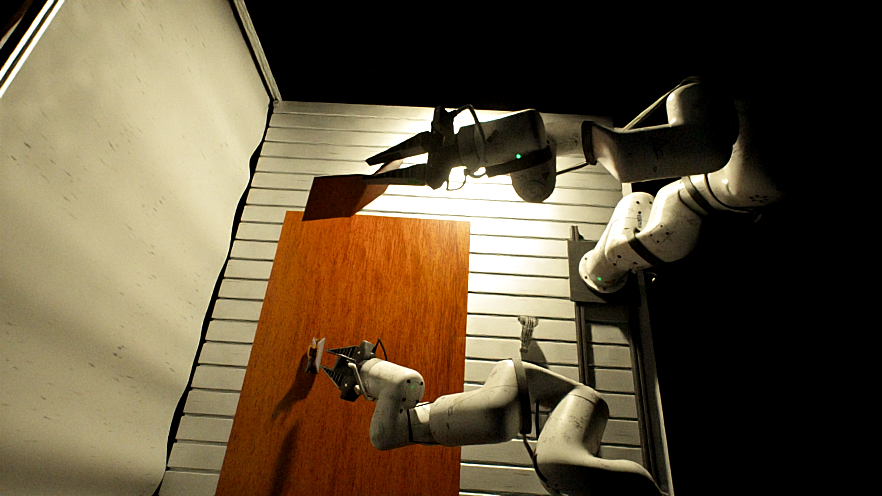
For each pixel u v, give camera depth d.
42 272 0.773
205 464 1.132
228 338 1.272
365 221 1.434
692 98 0.759
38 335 0.783
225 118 1.362
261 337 1.272
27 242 0.743
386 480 1.114
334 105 1.647
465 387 1.211
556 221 1.441
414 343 1.263
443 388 1.209
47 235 0.778
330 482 1.113
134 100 0.971
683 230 0.916
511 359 0.845
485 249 1.390
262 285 1.341
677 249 0.935
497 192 1.480
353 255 1.382
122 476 0.985
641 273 1.356
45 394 0.802
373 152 1.553
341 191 0.942
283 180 1.505
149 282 1.054
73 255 0.833
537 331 1.277
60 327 0.820
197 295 1.256
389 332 1.277
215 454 1.142
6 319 0.725
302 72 2.008
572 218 1.436
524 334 1.195
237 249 1.394
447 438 0.824
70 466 0.848
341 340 1.267
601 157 0.846
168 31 1.064
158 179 1.058
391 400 0.935
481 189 1.485
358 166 1.528
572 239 1.380
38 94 0.757
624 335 1.270
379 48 2.295
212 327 1.286
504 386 0.787
